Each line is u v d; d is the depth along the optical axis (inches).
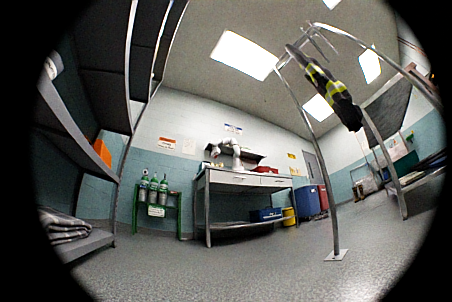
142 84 35.75
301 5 39.70
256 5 44.45
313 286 8.04
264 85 103.61
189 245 40.18
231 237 64.51
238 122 117.78
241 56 79.21
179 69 82.73
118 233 28.79
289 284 10.46
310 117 140.73
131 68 28.67
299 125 154.15
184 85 96.89
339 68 78.25
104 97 19.94
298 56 22.45
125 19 8.14
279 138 141.10
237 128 112.83
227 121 111.09
